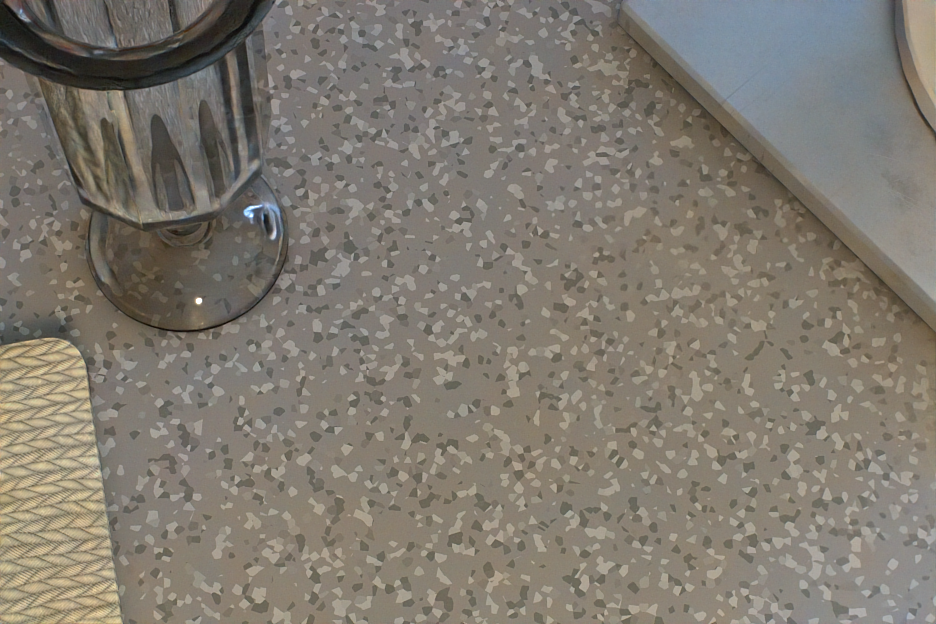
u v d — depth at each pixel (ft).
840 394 1.663
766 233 1.711
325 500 1.608
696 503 1.623
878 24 1.742
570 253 1.695
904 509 1.631
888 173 1.692
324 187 1.705
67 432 1.602
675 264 1.697
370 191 1.706
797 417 1.654
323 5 1.766
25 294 1.657
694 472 1.632
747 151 1.737
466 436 1.633
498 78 1.750
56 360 1.622
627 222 1.708
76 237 1.677
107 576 1.562
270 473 1.614
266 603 1.576
